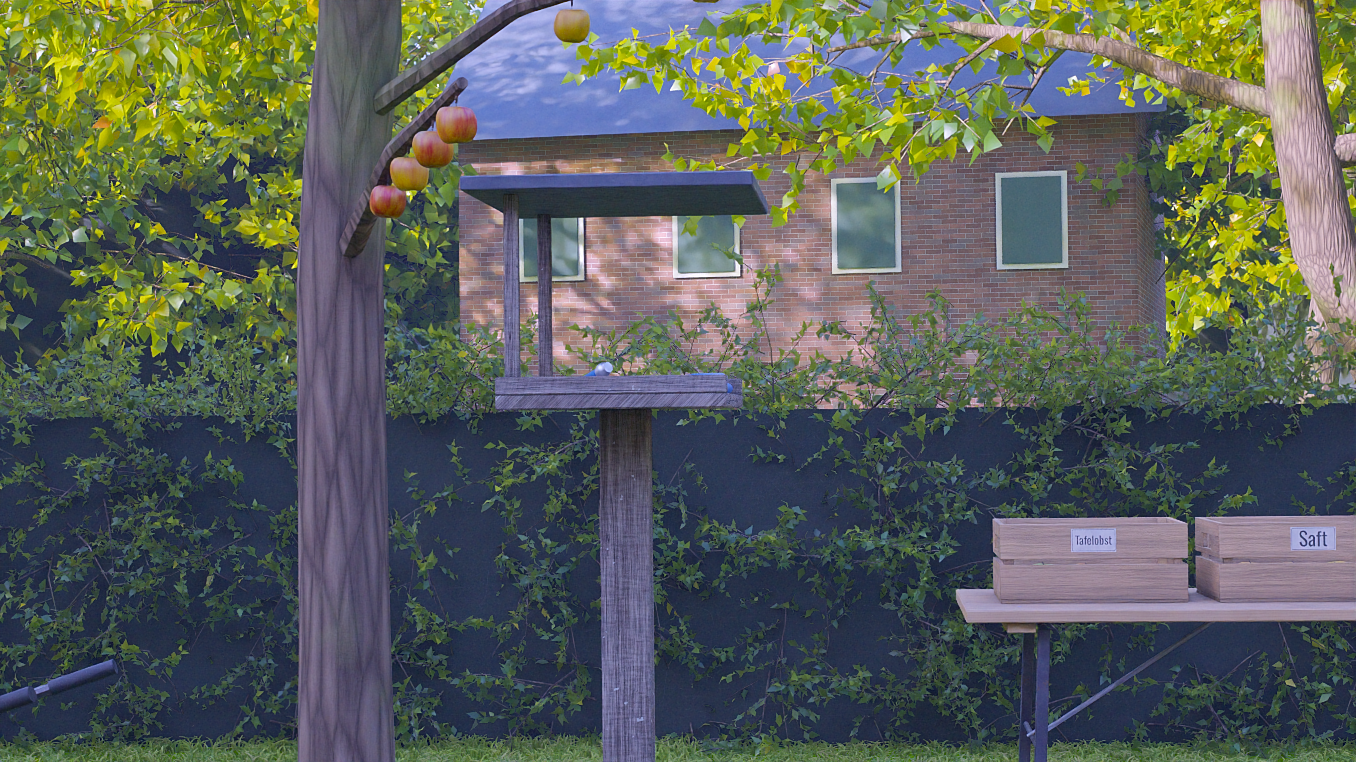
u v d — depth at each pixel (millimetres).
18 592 8625
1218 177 38556
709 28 19118
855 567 8391
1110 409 8331
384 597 4998
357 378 4955
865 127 20142
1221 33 27874
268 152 48386
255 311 46348
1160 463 8314
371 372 4981
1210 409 8304
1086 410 8223
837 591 8338
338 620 4930
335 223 4946
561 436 8480
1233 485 8293
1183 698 8046
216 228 47611
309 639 4957
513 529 8359
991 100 19322
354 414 4951
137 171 34111
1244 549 5094
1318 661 8134
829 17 19214
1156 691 8301
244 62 23035
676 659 8434
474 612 8493
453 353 8166
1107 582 5120
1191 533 8301
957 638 7937
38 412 8520
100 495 8608
